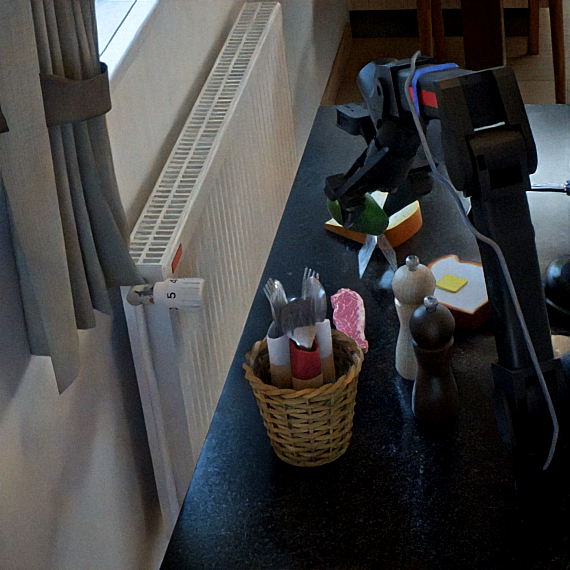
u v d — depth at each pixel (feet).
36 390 6.685
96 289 6.655
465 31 11.533
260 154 9.421
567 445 5.527
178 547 5.437
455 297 6.333
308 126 12.763
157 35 8.399
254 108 9.251
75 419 7.186
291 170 10.321
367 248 6.742
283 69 10.038
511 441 5.212
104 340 7.584
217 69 9.157
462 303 6.287
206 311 8.173
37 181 5.935
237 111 8.758
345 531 5.356
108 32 7.665
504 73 5.074
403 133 5.969
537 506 5.280
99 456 7.539
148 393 7.813
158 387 7.773
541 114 7.754
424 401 5.739
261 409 5.670
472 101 5.120
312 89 12.934
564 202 6.981
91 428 7.414
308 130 12.764
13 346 6.416
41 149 5.899
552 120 7.680
